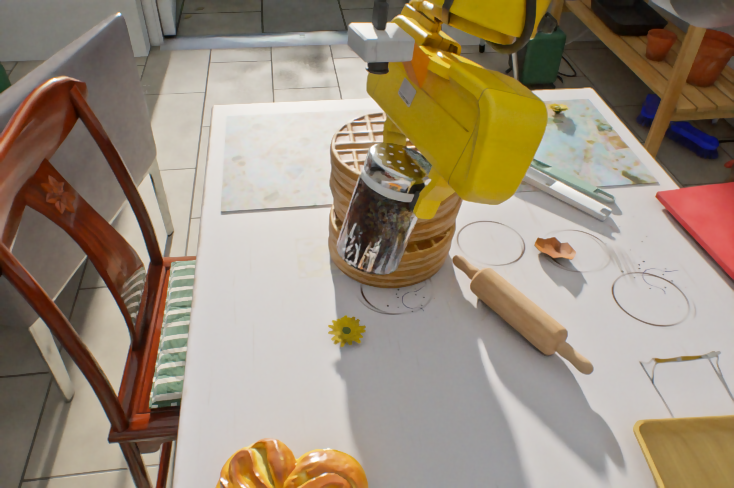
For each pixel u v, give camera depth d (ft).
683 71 6.780
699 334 2.598
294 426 2.217
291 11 11.400
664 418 2.207
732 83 7.614
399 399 2.315
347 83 9.299
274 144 3.616
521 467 2.120
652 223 3.157
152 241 3.960
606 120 3.932
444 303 2.694
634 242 3.039
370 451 2.151
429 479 2.078
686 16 1.211
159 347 3.509
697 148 8.123
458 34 10.329
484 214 3.176
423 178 1.535
